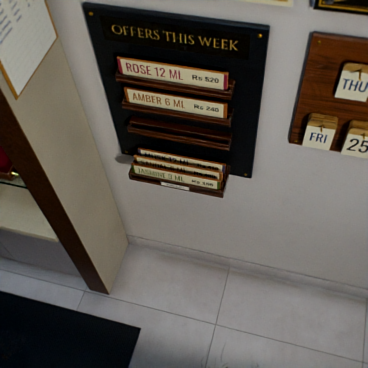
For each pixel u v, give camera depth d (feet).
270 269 6.452
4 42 3.090
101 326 6.338
